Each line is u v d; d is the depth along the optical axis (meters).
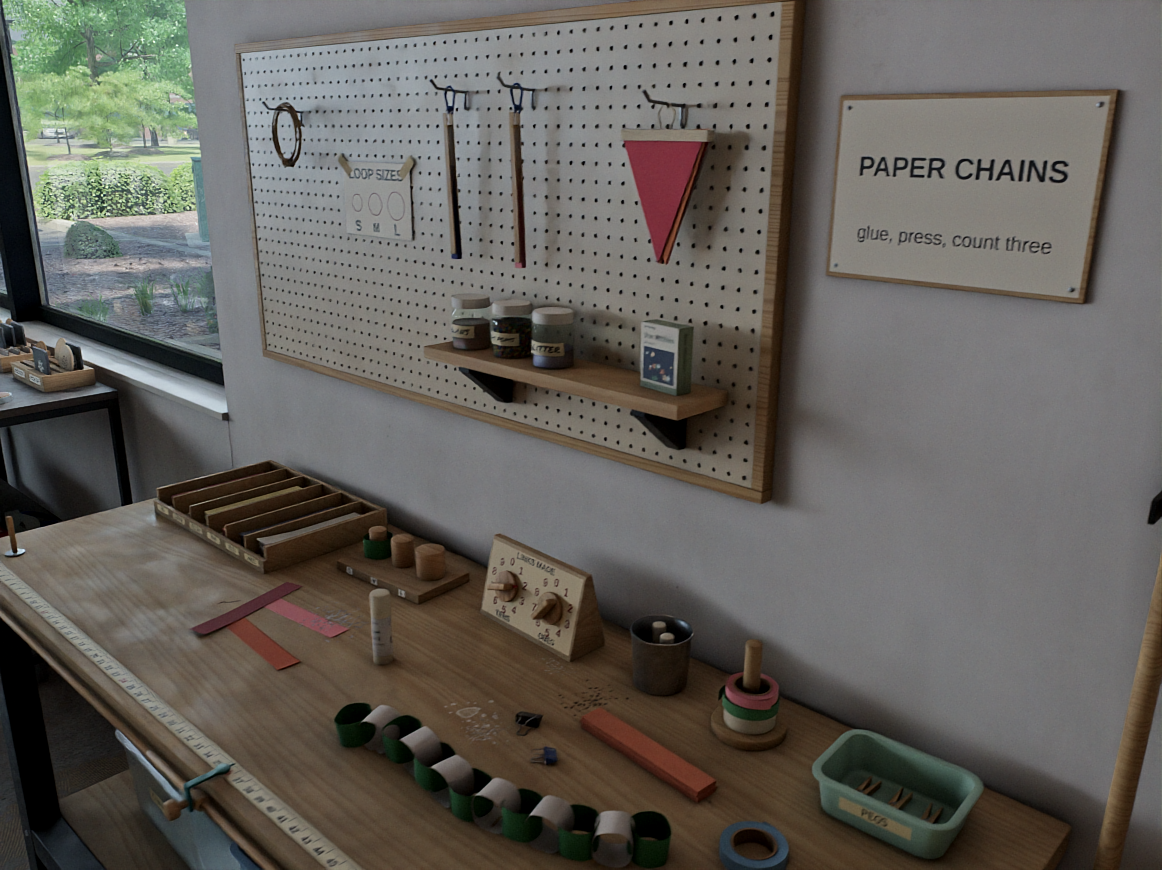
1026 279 1.040
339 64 1.751
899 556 1.221
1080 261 1.000
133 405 2.787
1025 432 1.082
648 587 1.533
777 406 1.295
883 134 1.113
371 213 1.774
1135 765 1.016
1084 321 1.016
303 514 1.953
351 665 1.451
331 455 2.102
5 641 1.867
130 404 2.801
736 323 1.285
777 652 1.385
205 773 1.203
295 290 2.015
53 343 3.148
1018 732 1.162
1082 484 1.052
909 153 1.097
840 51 1.134
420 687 1.395
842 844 1.093
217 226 2.231
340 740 1.258
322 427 2.103
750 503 1.362
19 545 1.859
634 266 1.383
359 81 1.722
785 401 1.287
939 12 1.049
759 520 1.357
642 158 1.281
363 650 1.493
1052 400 1.055
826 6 1.134
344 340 1.930
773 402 1.285
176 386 2.631
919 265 1.117
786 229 1.221
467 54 1.522
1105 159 0.965
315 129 1.844
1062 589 1.090
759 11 1.167
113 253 12.373
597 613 1.485
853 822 1.113
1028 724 1.152
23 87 27.270
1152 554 1.019
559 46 1.391
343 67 1.745
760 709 1.247
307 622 1.577
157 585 1.701
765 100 1.187
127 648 1.493
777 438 1.308
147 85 30.608
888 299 1.158
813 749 1.262
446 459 1.823
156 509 2.024
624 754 1.245
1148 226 0.958
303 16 1.835
